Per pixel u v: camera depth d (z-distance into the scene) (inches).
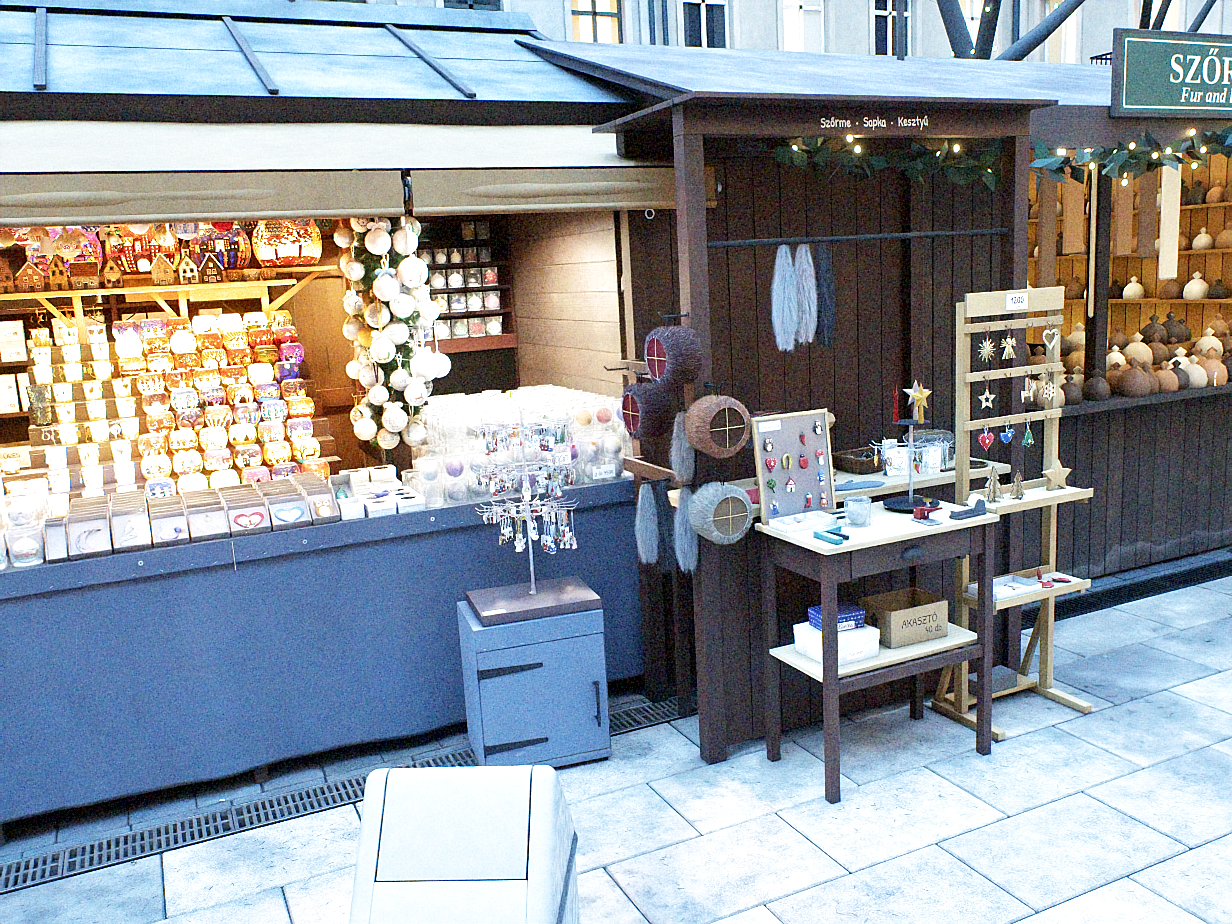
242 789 143.01
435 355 165.25
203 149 131.85
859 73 189.95
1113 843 118.47
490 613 137.69
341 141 142.05
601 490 158.94
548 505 144.71
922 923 106.21
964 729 148.83
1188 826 121.01
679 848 122.40
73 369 173.65
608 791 136.82
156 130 139.07
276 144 137.95
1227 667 165.14
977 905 108.63
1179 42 166.97
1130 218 201.36
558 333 205.49
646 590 160.35
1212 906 106.31
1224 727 145.02
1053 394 148.00
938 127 143.36
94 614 131.50
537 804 71.24
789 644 146.29
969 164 149.96
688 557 136.53
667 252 155.23
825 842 121.93
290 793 141.12
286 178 122.37
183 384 176.18
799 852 120.19
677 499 135.93
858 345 172.74
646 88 158.21
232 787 143.75
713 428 129.36
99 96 139.14
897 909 108.71
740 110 129.90
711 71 172.06
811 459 139.44
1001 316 156.25
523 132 161.22
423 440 164.29
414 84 163.72
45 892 120.71
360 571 145.27
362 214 126.27
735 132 130.05
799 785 135.61
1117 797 128.22
